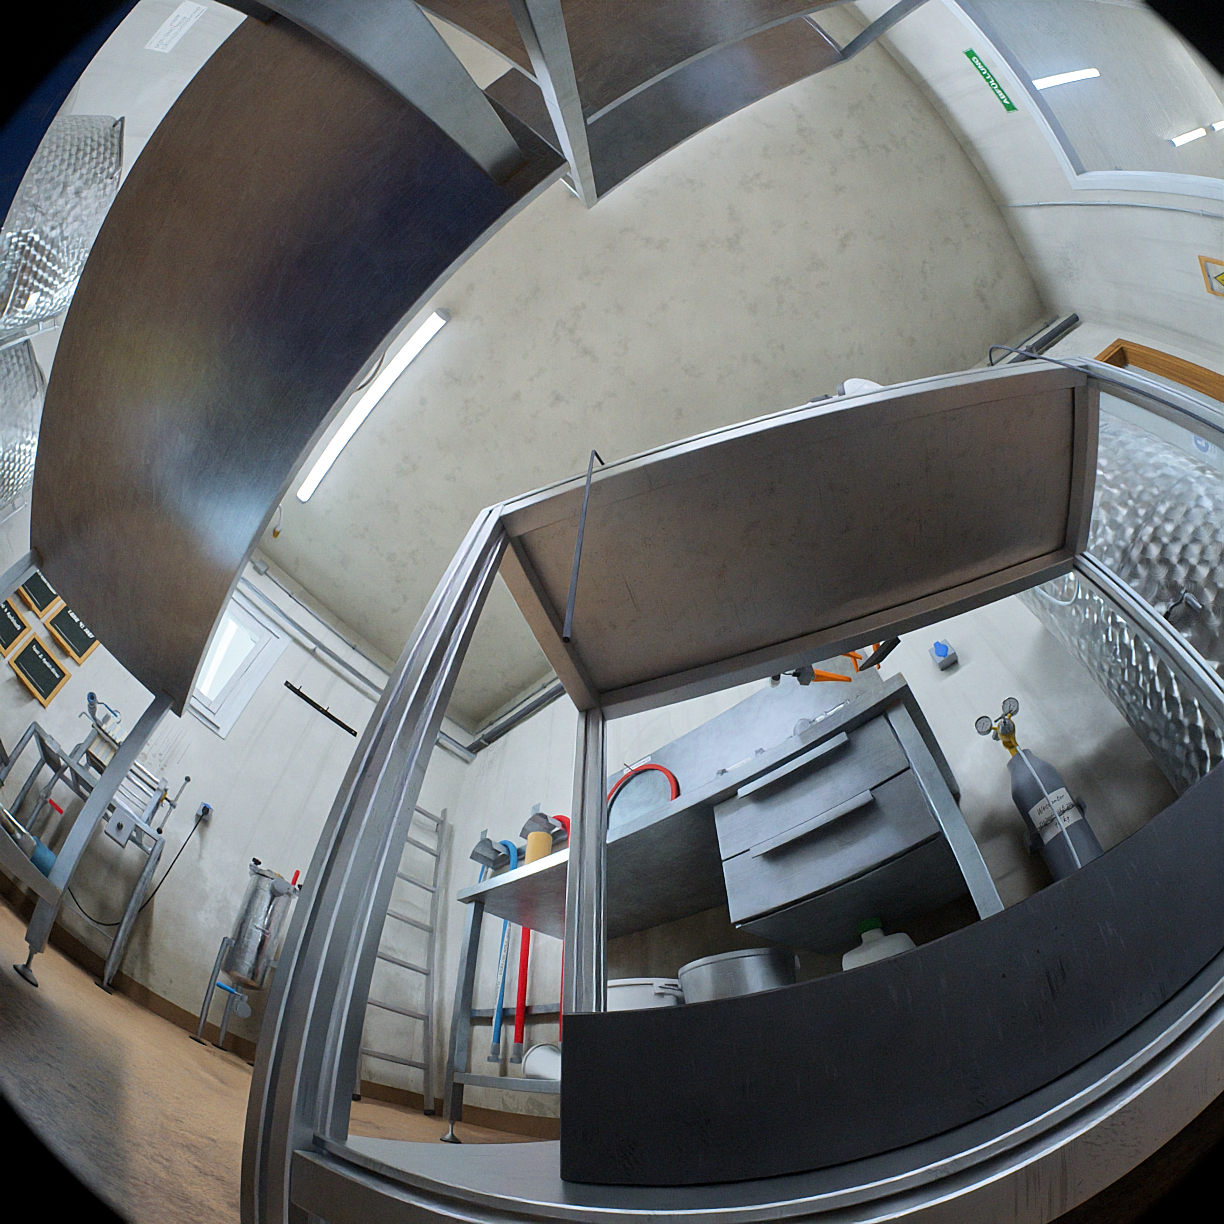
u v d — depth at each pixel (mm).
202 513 550
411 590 3112
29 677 1061
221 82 184
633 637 791
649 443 2639
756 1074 148
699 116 746
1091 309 1613
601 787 714
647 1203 85
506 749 3213
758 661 788
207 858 1575
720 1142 123
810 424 567
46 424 395
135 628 661
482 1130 1073
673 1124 136
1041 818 824
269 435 502
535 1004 1585
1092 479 591
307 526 2800
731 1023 173
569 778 2524
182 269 346
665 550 706
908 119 1464
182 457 497
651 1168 118
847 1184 71
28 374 781
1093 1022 92
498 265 2048
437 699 377
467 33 319
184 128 210
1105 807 795
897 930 1022
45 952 374
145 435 465
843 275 2087
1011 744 1019
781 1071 146
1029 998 122
